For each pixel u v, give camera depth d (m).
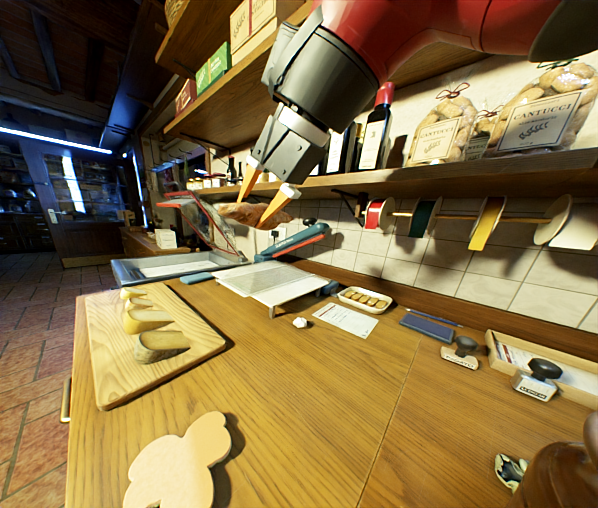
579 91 0.217
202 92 0.709
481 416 0.258
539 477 0.107
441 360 0.360
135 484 0.166
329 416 0.245
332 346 0.378
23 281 2.113
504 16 0.091
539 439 0.234
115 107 1.907
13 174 2.994
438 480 0.190
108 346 0.321
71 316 1.530
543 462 0.113
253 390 0.273
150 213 2.704
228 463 0.192
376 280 0.623
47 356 1.125
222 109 0.662
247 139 0.918
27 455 0.687
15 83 2.203
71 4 1.143
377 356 0.359
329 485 0.181
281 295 0.496
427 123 0.315
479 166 0.248
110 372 0.272
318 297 0.606
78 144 3.375
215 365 0.313
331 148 0.424
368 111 0.566
